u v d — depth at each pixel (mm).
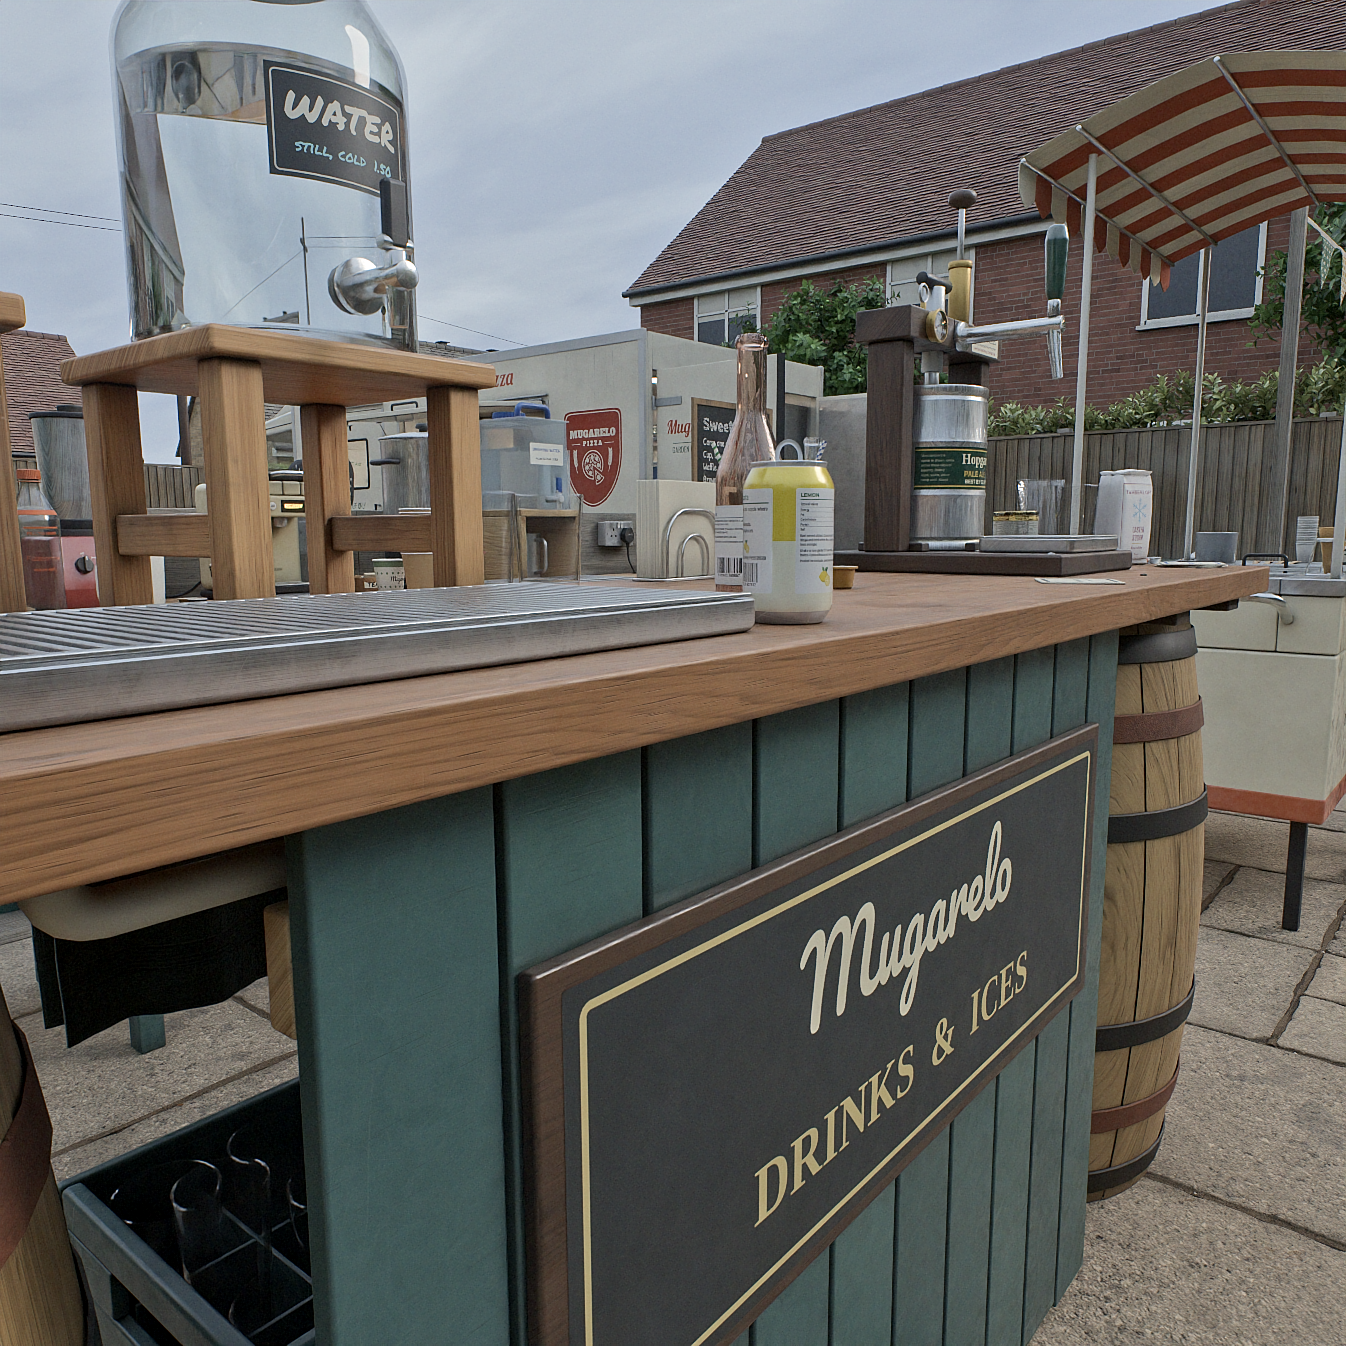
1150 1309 1387
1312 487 7722
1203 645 2664
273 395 853
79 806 327
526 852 546
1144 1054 1553
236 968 1030
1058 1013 1248
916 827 870
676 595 678
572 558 3173
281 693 438
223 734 363
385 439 2772
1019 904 1073
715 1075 674
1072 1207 1364
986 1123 1096
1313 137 2878
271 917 470
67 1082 1968
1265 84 2545
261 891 475
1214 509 8148
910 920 877
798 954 741
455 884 511
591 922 590
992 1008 1040
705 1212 679
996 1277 1162
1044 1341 1333
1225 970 2439
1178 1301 1401
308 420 915
